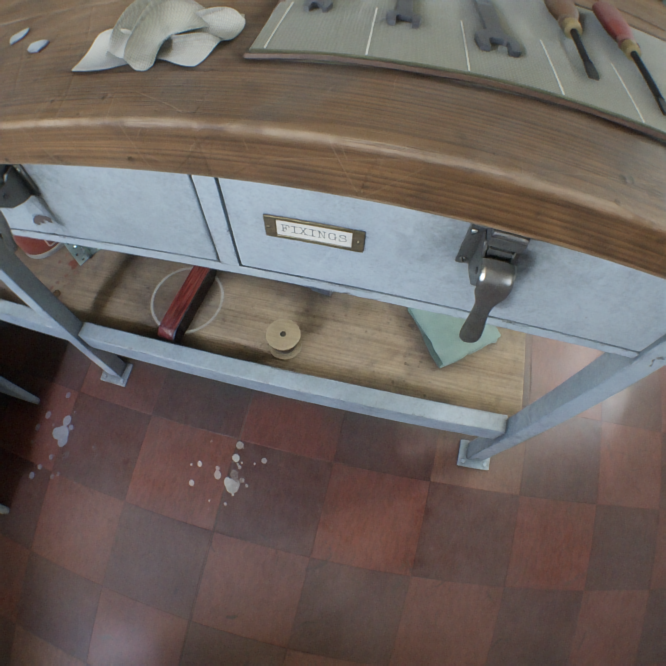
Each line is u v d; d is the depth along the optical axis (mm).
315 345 872
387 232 333
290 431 1020
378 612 843
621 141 220
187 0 236
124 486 948
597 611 816
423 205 234
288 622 830
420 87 228
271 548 904
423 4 278
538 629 810
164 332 837
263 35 241
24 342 1099
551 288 343
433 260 352
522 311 386
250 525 924
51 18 303
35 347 1094
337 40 237
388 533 922
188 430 1014
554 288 342
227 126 211
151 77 234
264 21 265
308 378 809
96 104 224
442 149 204
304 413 1039
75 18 295
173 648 787
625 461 983
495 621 826
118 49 234
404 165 211
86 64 245
